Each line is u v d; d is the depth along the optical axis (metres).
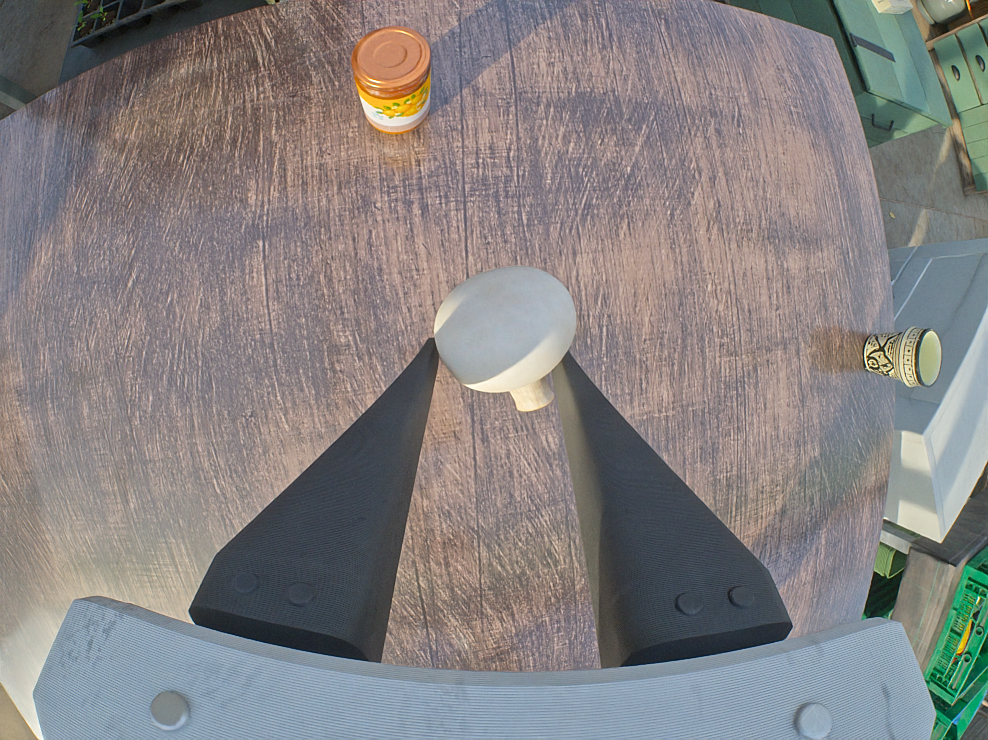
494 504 0.489
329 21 0.425
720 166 0.491
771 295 0.511
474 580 0.493
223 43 0.410
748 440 0.521
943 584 0.671
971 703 0.625
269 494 0.460
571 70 0.462
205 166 0.424
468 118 0.454
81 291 0.413
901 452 0.679
